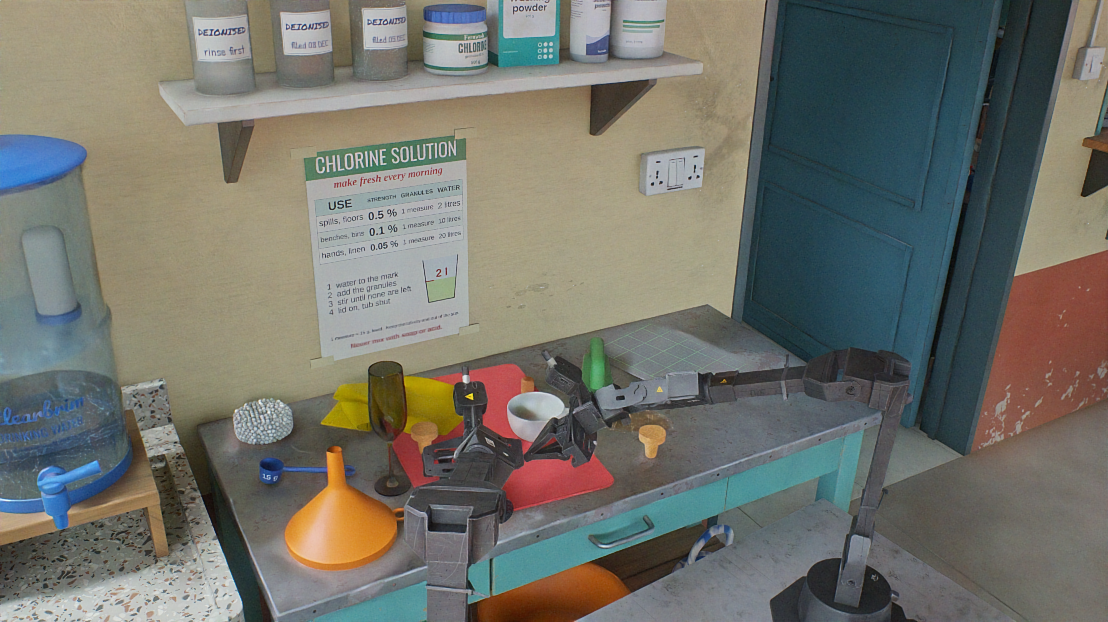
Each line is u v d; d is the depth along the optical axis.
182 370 1.641
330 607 1.304
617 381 1.863
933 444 3.115
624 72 1.600
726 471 1.616
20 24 1.324
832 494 1.875
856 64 3.105
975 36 2.675
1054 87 2.551
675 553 2.287
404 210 1.731
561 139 1.844
